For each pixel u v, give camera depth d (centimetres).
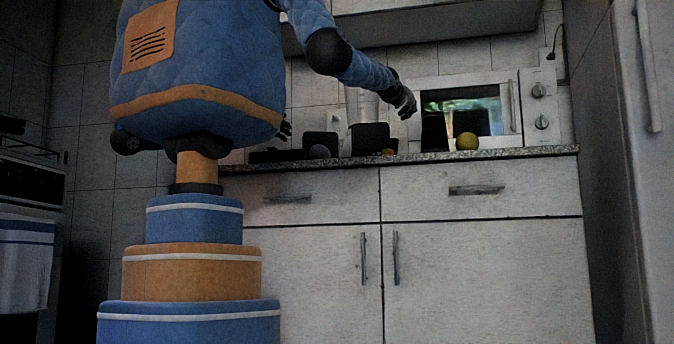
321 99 226.8
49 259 153.8
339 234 164.8
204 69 118.3
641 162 132.2
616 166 147.0
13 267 140.7
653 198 130.1
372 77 122.4
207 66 118.3
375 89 130.0
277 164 171.2
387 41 219.0
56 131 254.3
